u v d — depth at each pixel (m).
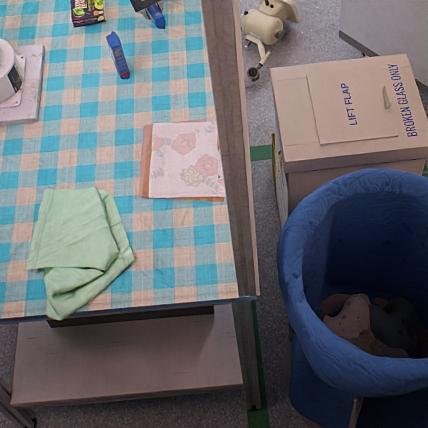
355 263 1.807
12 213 1.422
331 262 1.837
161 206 1.412
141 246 1.365
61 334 1.795
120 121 1.535
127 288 1.318
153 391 1.704
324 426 1.757
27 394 1.715
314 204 1.503
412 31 2.179
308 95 1.723
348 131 1.652
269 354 1.959
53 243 1.361
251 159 2.319
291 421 1.858
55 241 1.363
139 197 1.426
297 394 1.727
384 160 1.652
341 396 1.608
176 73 1.602
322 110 1.690
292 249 1.444
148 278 1.327
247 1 2.724
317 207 1.503
